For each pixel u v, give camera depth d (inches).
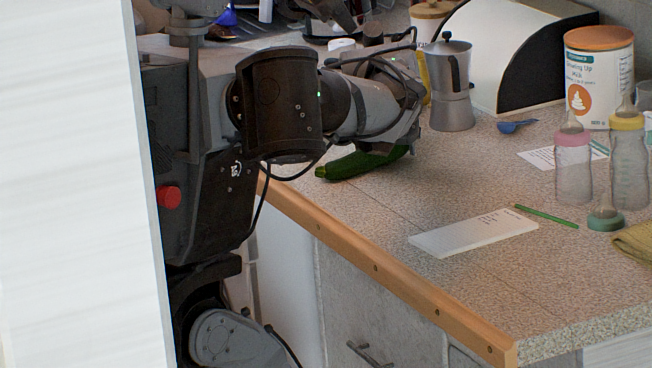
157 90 93.47
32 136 21.35
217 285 104.04
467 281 102.25
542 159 120.30
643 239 103.51
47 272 21.96
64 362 22.43
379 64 101.97
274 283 130.14
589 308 97.41
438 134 127.08
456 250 106.12
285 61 92.66
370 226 111.52
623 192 109.77
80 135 21.62
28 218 21.63
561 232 107.97
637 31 127.67
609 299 98.30
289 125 92.12
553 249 105.59
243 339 103.03
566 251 105.15
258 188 123.15
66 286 22.13
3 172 21.32
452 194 115.57
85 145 21.69
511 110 129.59
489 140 124.94
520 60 128.65
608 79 123.40
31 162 21.44
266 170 96.30
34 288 21.94
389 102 99.28
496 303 99.07
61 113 21.42
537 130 126.10
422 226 110.77
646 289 99.14
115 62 21.54
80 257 22.10
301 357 133.10
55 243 21.89
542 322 96.26
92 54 21.38
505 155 121.75
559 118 128.18
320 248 128.88
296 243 129.97
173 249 97.45
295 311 131.66
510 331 95.53
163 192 94.25
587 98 124.20
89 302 22.34
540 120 128.12
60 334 22.29
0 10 20.71
